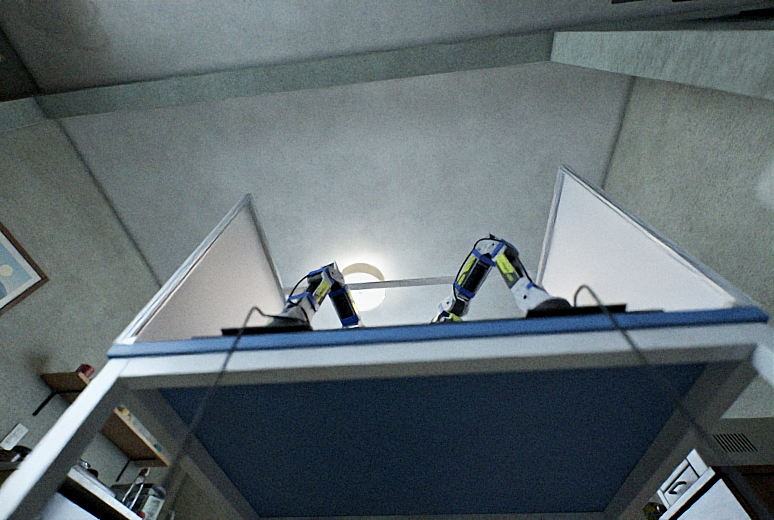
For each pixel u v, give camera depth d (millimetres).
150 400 703
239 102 2003
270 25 1783
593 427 776
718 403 639
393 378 686
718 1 1688
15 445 1737
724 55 775
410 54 1617
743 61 734
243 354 639
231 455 891
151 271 2754
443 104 1987
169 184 2313
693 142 1541
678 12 1716
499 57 1616
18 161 1847
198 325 965
